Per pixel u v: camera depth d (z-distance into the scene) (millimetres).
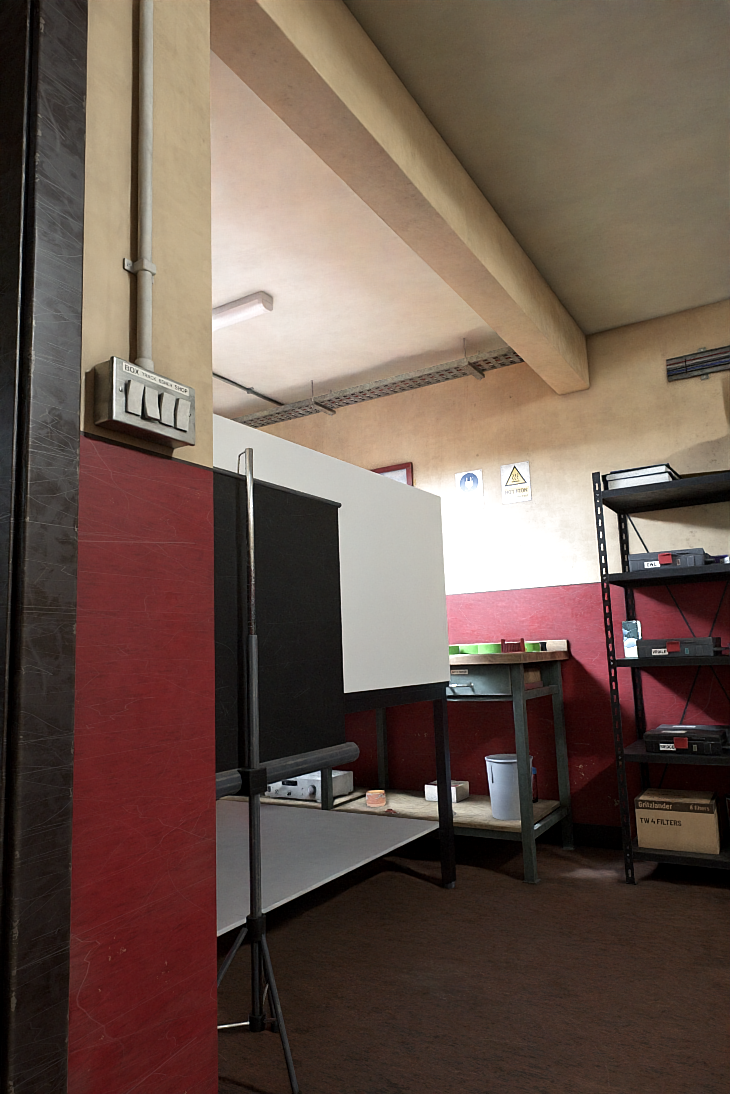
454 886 2755
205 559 1076
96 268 957
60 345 876
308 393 4117
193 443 1023
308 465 2211
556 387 3418
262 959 1626
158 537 1000
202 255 1142
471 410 3767
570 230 2605
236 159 2168
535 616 3479
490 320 2697
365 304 3096
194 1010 967
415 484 3893
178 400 995
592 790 3261
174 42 1138
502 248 2496
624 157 2226
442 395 3866
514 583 3550
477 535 3678
